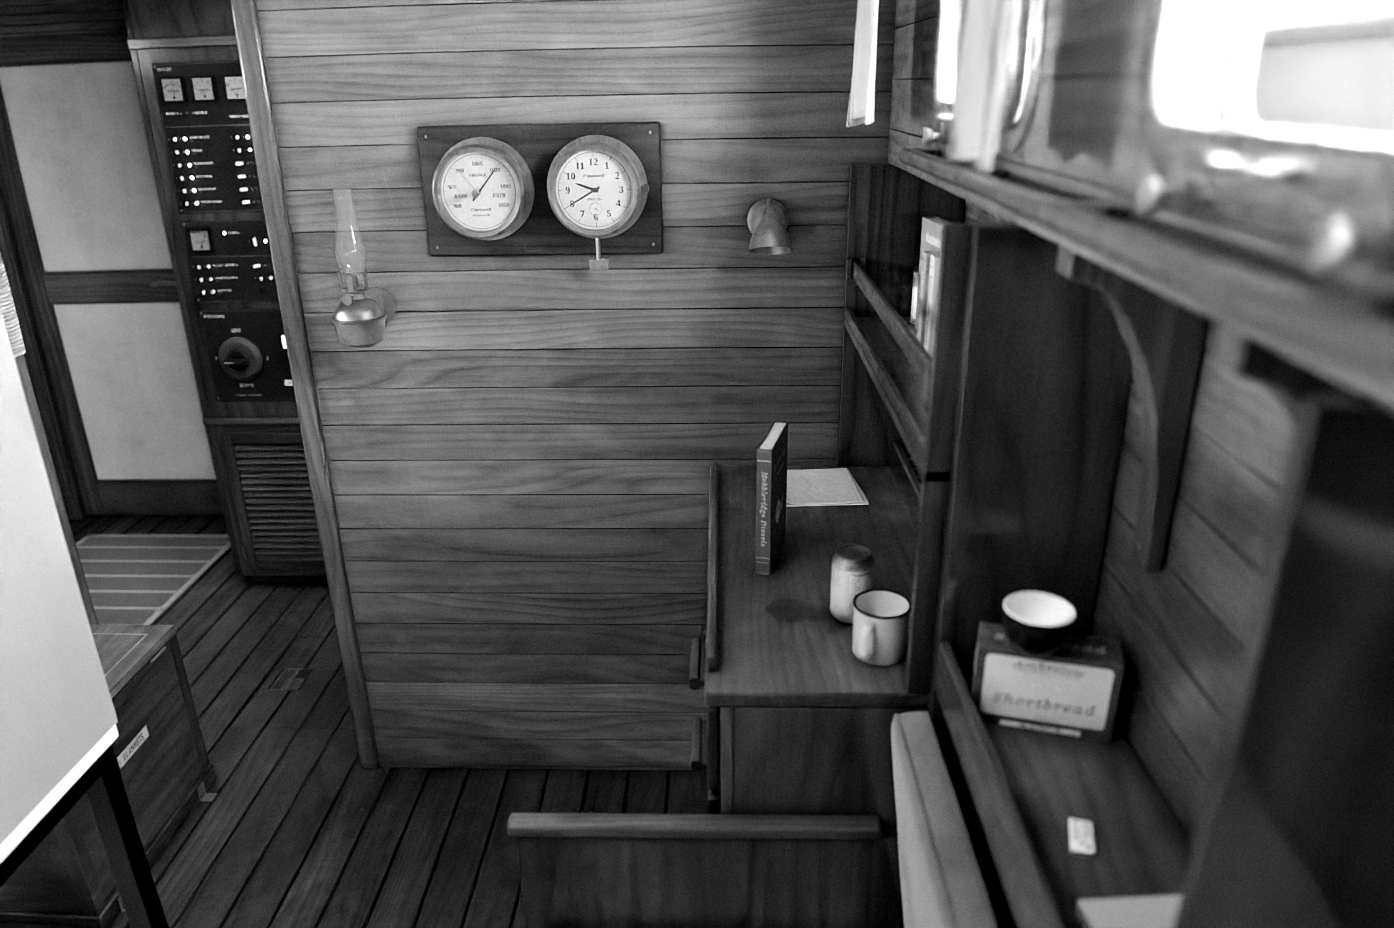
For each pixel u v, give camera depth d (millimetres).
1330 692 565
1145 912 910
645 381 2160
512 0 1875
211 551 3807
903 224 1998
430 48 1911
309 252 2071
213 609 3386
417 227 2046
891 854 1468
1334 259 453
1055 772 1136
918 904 1204
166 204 2997
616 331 2119
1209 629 990
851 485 2087
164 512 4124
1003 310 1150
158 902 1762
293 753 2642
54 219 3672
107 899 2082
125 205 3646
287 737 2709
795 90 1924
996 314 1152
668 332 2117
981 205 1264
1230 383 949
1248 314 519
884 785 1449
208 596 3473
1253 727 576
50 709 1461
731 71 1913
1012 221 1130
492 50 1910
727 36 1889
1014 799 1094
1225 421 959
